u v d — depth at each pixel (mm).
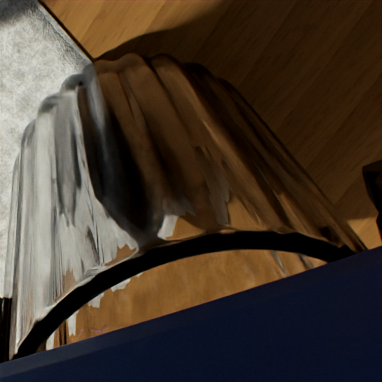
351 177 191
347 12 167
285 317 57
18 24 175
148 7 172
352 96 179
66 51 178
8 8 173
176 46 176
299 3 167
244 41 174
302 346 53
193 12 171
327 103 181
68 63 180
